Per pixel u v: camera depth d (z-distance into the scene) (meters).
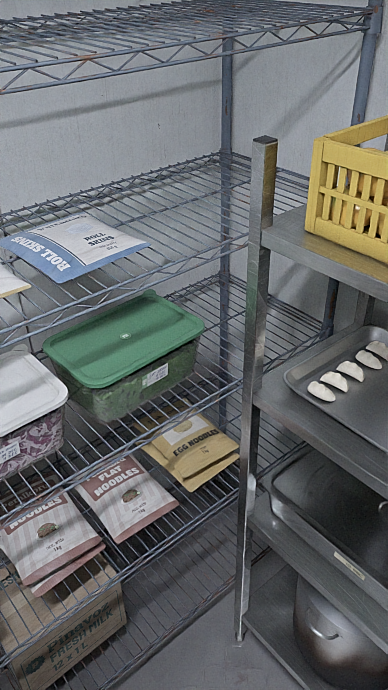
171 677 1.678
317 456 1.428
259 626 1.630
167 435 1.547
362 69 1.111
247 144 1.499
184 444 1.517
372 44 1.084
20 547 1.284
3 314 1.336
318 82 1.262
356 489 1.342
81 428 1.674
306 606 1.438
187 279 1.685
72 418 1.632
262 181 0.907
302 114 1.327
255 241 0.975
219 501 1.493
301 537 1.344
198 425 1.571
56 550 1.283
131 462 1.547
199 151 1.501
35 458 1.099
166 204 1.507
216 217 1.650
